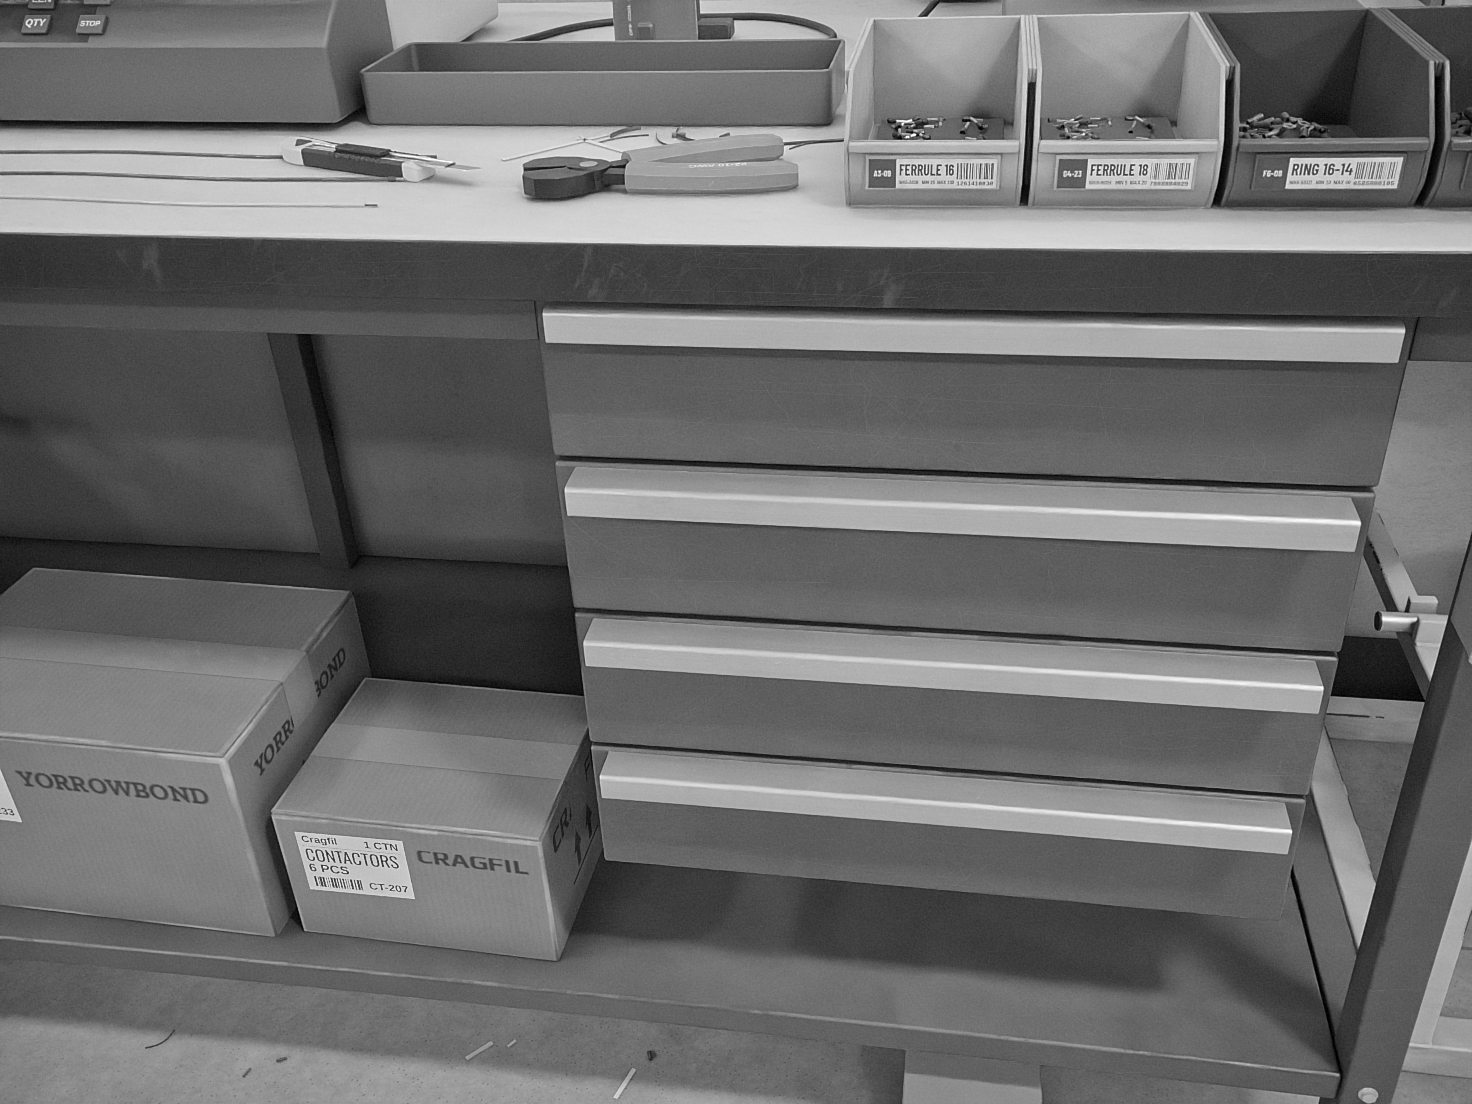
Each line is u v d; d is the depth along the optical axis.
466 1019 1.447
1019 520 0.868
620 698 1.036
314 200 0.901
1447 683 0.921
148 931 1.304
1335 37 0.912
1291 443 0.844
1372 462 0.842
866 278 0.796
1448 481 1.660
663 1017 1.215
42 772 1.228
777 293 0.809
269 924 1.279
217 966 1.278
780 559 0.948
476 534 1.824
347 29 1.046
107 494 1.889
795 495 0.889
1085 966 1.219
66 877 1.300
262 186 0.933
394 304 0.901
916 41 0.954
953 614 0.949
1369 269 0.748
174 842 1.244
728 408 0.894
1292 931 1.244
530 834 1.175
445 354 1.690
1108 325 0.793
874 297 0.801
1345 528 0.835
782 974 1.225
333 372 1.729
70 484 1.890
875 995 1.201
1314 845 1.336
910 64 0.963
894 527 0.885
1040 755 1.000
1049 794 1.003
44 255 0.877
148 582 1.420
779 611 0.971
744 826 1.084
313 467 1.772
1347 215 0.788
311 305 0.911
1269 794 0.990
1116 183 0.800
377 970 1.250
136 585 1.416
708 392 0.890
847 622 0.967
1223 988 1.193
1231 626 0.918
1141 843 1.027
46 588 1.418
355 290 0.854
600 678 1.029
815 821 1.069
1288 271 0.755
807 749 1.033
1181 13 0.919
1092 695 0.929
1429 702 0.954
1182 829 0.976
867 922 1.273
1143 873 1.042
